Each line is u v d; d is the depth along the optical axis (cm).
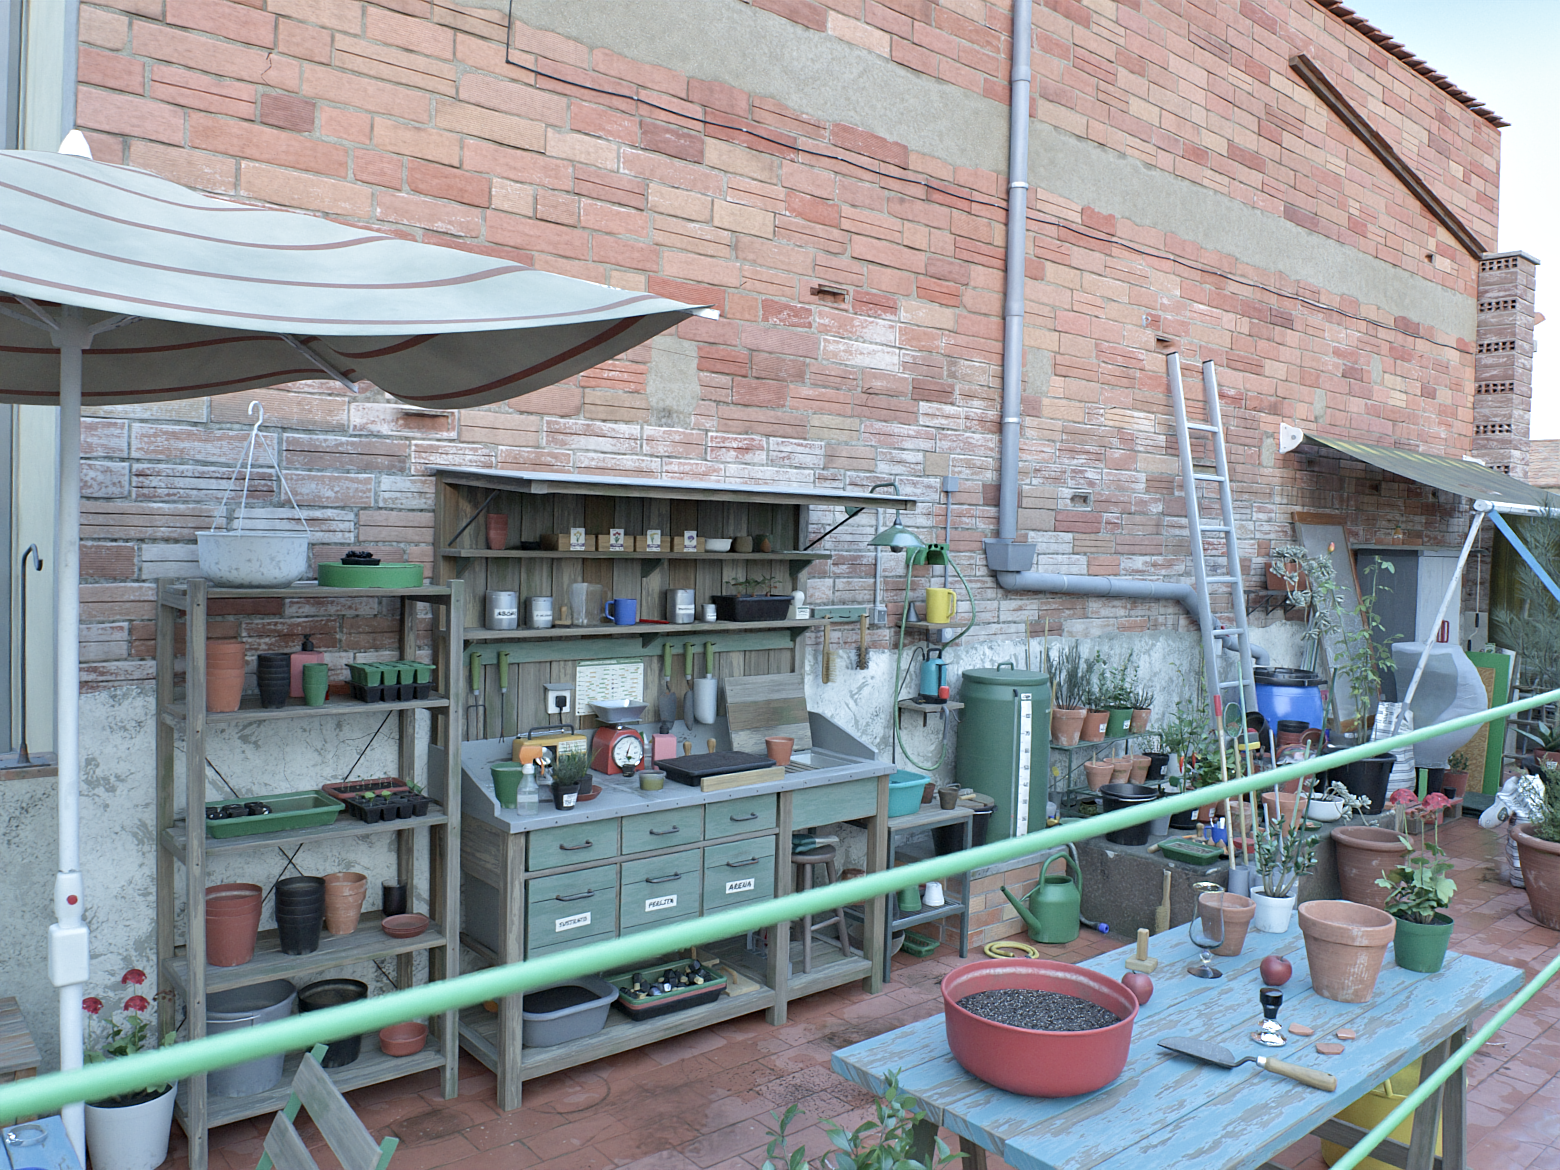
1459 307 928.1
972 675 529.5
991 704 521.9
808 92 480.0
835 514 500.4
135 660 329.6
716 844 396.7
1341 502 805.1
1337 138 781.4
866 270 505.9
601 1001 371.2
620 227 425.9
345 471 366.0
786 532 477.3
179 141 330.2
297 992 361.9
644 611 434.8
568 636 414.6
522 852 347.4
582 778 373.0
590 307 198.6
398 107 370.9
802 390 485.4
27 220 165.3
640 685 434.9
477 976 16.8
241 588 319.1
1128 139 626.1
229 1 337.0
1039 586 576.1
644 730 436.8
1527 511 700.7
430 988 16.3
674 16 435.9
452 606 348.0
